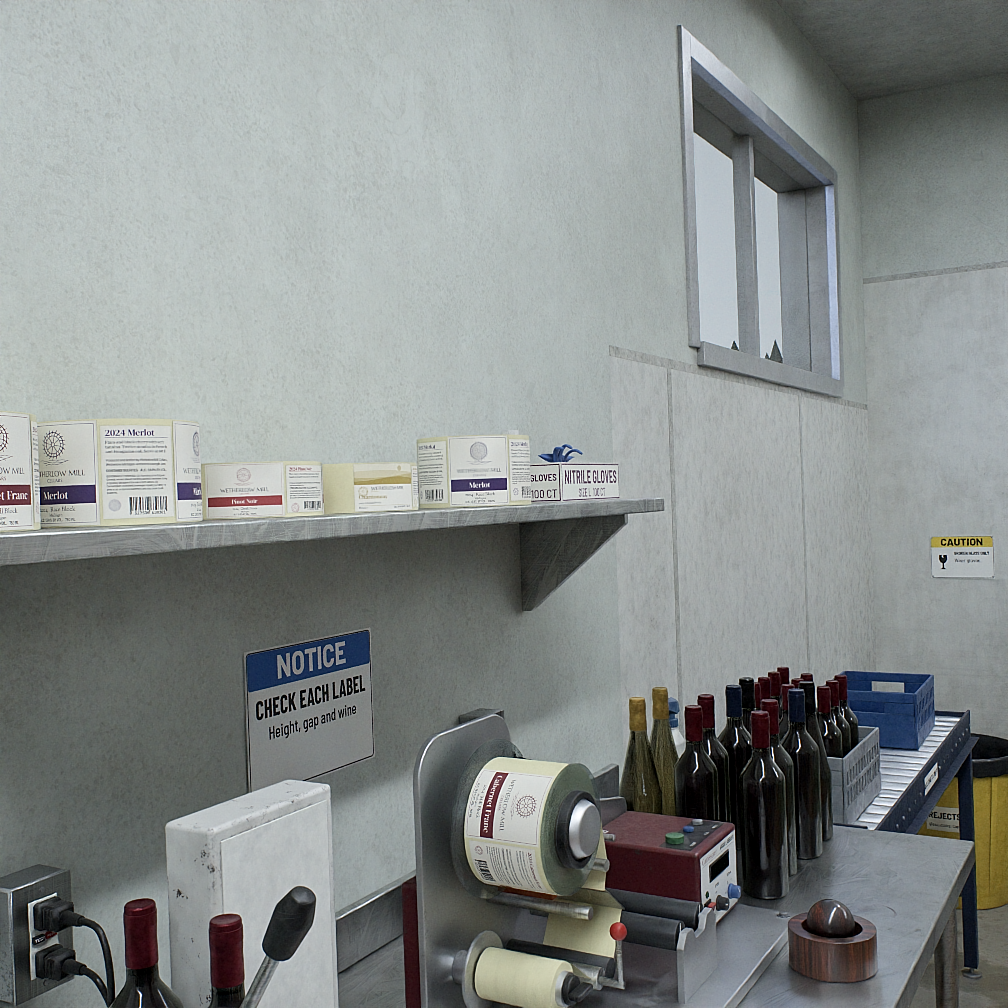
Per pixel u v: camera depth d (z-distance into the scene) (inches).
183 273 56.05
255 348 60.42
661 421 110.21
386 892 67.61
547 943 59.71
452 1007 54.97
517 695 84.01
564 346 92.37
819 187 173.35
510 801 52.71
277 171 62.35
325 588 64.95
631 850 65.93
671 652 110.80
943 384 184.23
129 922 41.75
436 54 76.78
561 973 52.66
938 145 183.77
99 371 51.40
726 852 67.81
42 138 49.08
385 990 61.20
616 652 99.56
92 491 42.49
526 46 88.09
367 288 69.25
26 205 48.29
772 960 63.29
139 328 53.51
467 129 80.04
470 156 80.29
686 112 117.31
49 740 48.54
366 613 68.25
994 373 180.36
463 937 56.01
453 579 76.80
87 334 50.88
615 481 82.96
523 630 85.08
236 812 45.72
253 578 59.79
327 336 65.74
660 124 112.16
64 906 45.06
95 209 51.46
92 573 50.75
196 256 56.85
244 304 59.77
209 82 57.98
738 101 133.65
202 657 56.44
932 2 151.50
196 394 56.59
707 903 64.65
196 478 45.60
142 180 53.92
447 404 76.76
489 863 52.98
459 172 78.94
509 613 83.31
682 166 117.10
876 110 188.49
